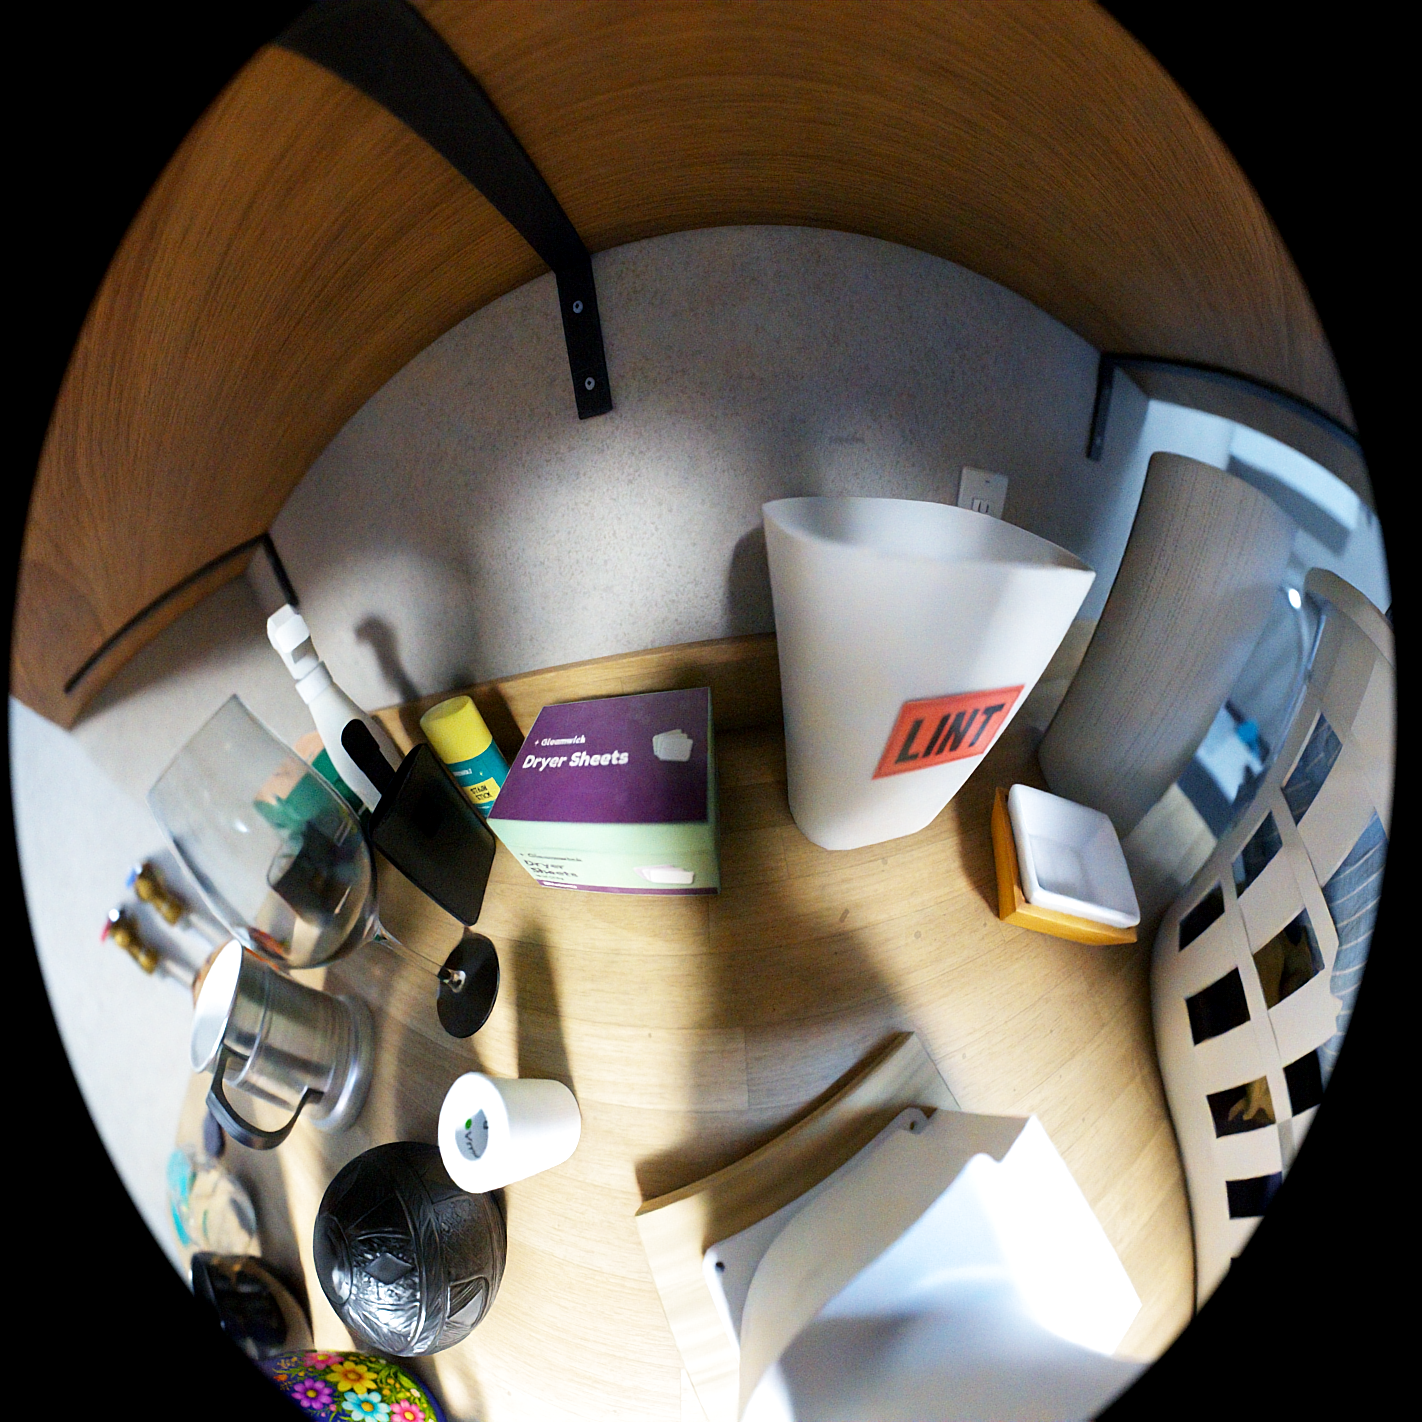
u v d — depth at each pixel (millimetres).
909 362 152
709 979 170
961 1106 84
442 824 184
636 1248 65
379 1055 110
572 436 189
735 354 163
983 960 133
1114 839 107
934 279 112
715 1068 132
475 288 102
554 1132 89
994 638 93
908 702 114
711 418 189
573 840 174
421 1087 105
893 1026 128
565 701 307
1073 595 76
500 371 154
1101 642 140
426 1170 52
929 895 176
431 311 98
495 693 299
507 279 109
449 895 176
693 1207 74
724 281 134
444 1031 136
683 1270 52
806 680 137
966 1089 89
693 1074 131
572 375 160
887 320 138
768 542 150
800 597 116
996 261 76
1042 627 88
